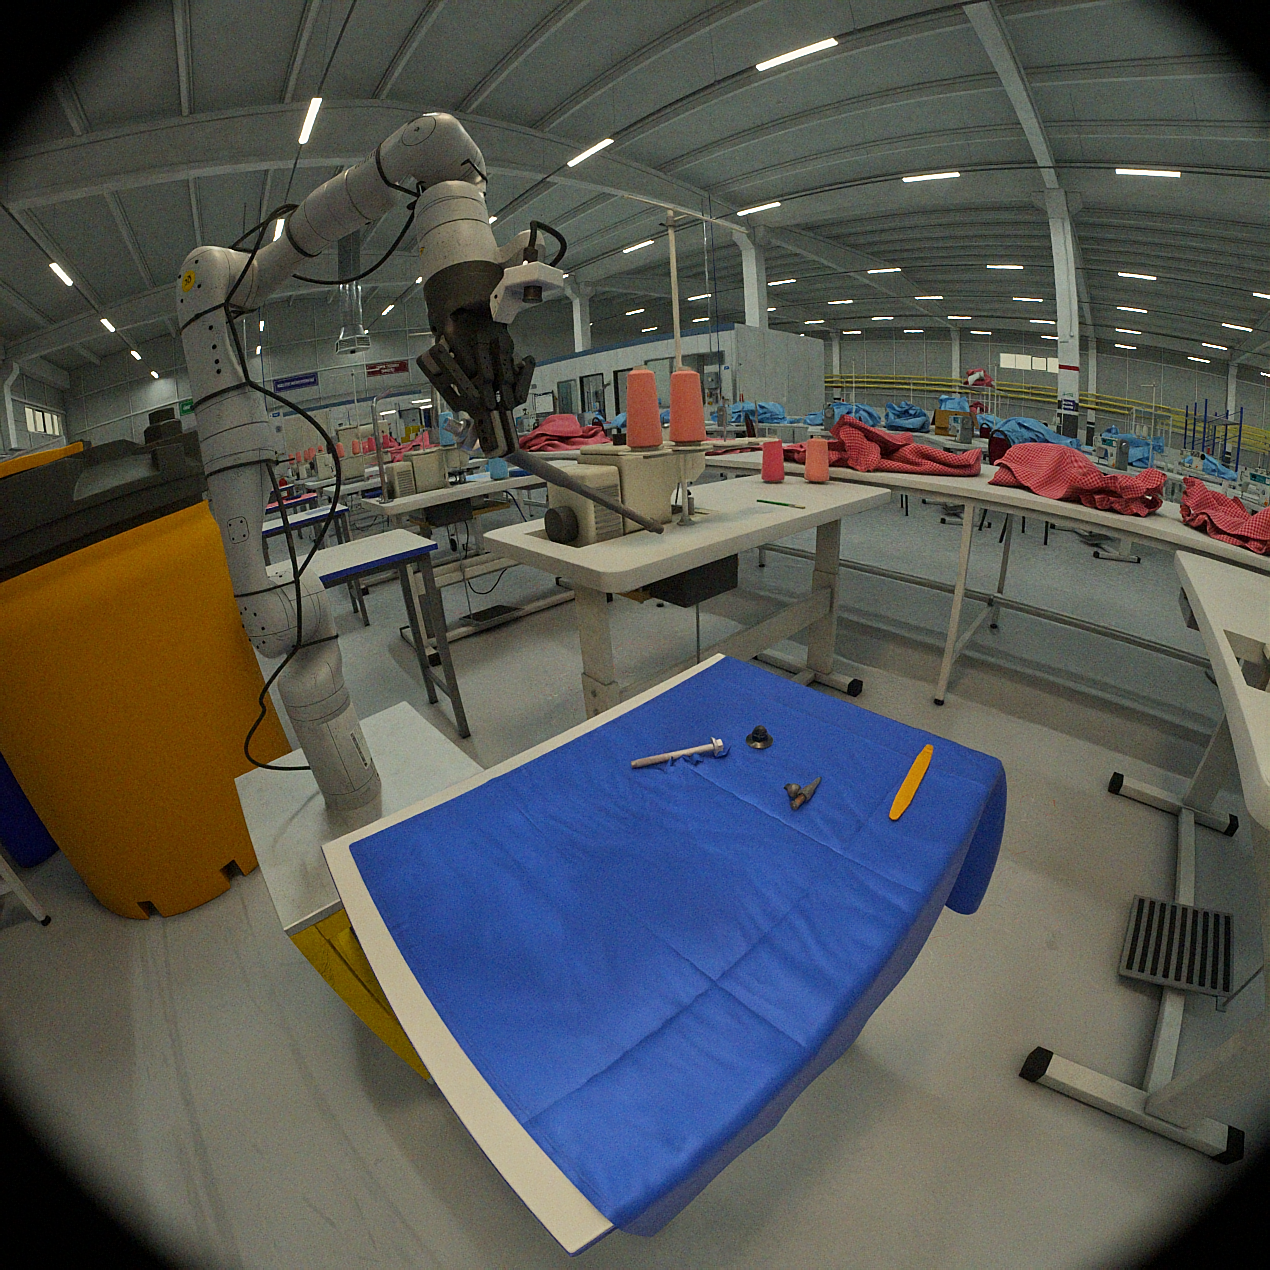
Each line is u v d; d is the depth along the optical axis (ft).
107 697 2.429
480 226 1.190
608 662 3.810
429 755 2.438
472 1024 0.842
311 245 1.269
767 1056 0.764
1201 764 3.059
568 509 3.690
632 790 1.570
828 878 1.187
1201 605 2.069
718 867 1.262
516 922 1.111
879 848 1.255
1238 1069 0.800
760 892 1.172
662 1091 0.716
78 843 2.301
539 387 53.591
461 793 1.568
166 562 2.932
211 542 3.599
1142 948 2.147
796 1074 0.734
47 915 2.229
